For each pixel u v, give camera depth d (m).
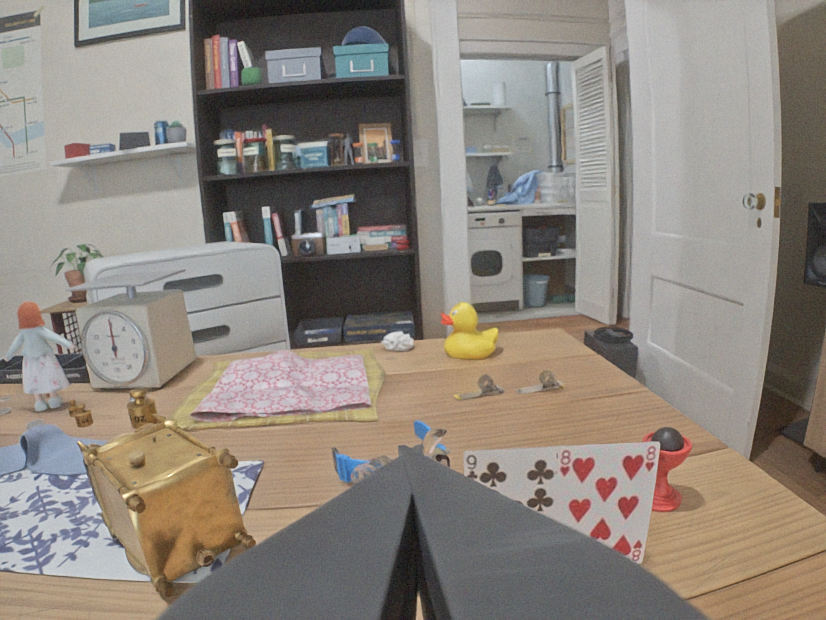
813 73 1.654
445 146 2.034
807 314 1.877
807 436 1.394
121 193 1.960
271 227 1.844
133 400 0.530
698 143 1.678
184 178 1.976
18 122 1.829
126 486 0.266
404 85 1.702
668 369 2.021
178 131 1.792
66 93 1.833
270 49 1.853
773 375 2.094
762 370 1.429
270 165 1.840
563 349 0.721
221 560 0.303
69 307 1.701
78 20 1.751
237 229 1.820
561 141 4.411
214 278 1.279
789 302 1.990
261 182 1.970
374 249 1.876
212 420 0.527
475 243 3.888
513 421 0.499
